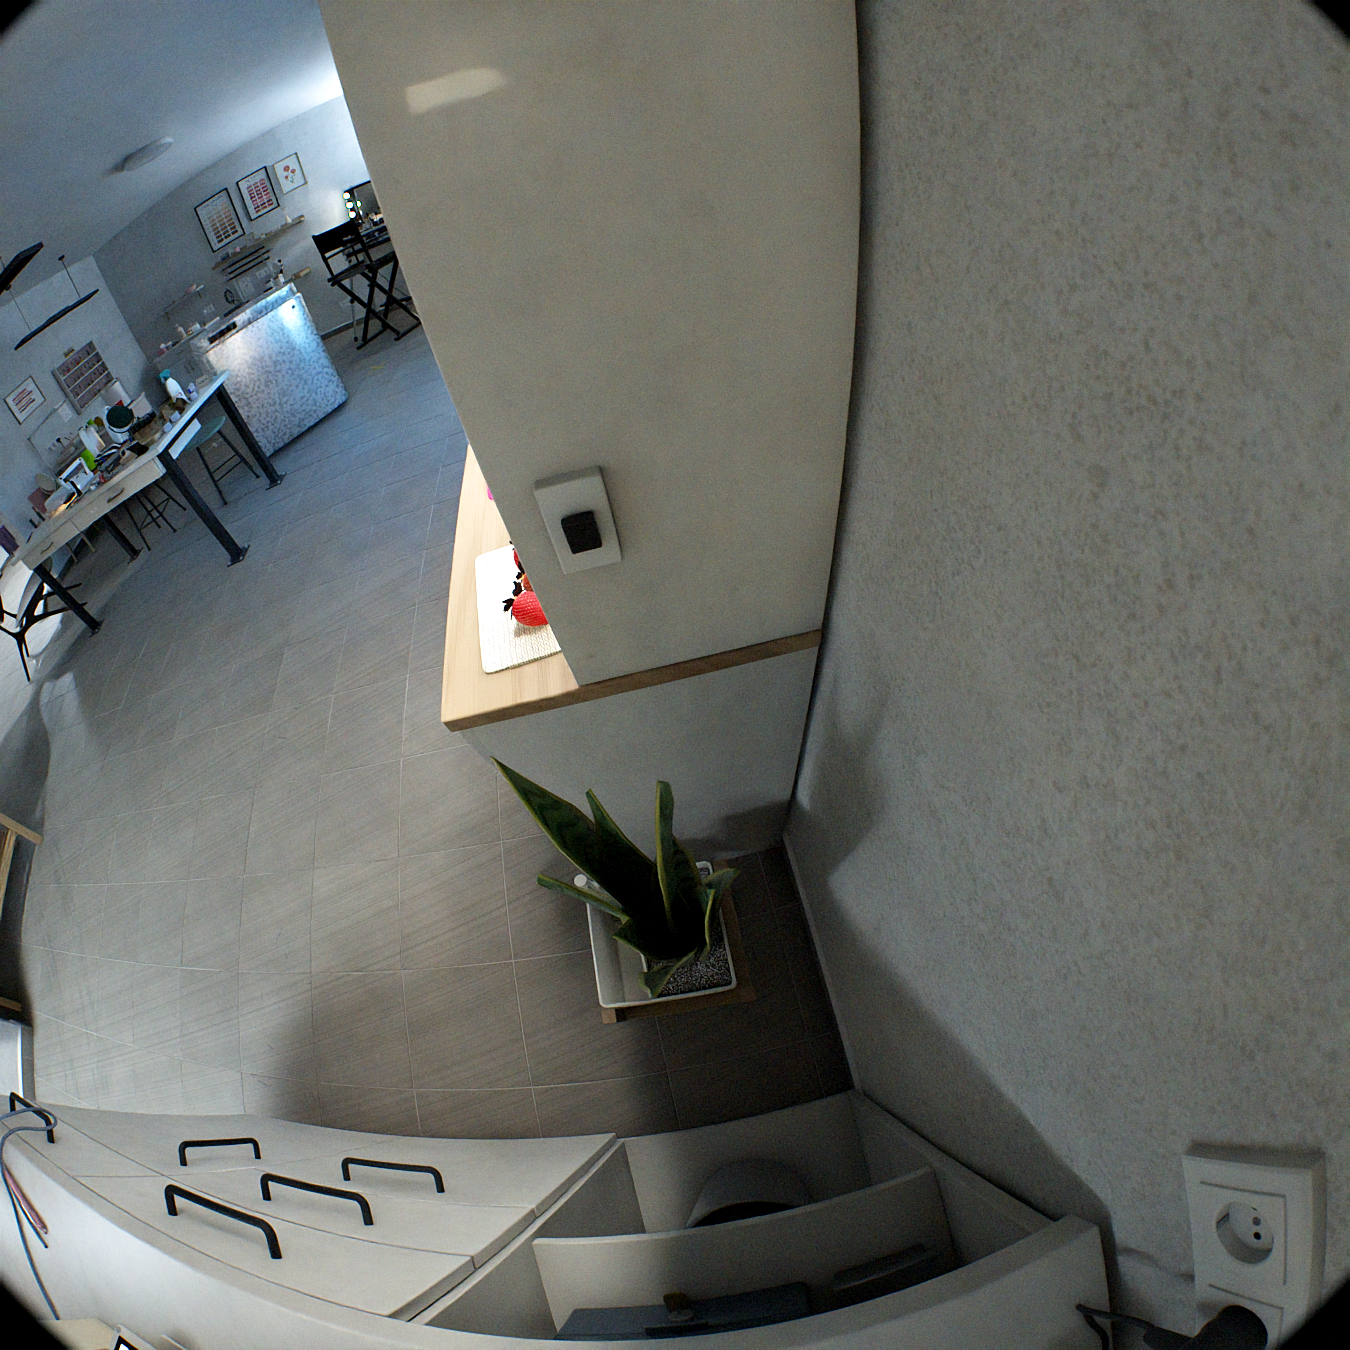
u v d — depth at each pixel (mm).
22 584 3190
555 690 536
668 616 478
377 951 1115
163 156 1597
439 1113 877
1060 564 198
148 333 3539
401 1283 199
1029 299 160
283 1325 104
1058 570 200
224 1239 179
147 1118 454
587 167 193
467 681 555
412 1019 1013
